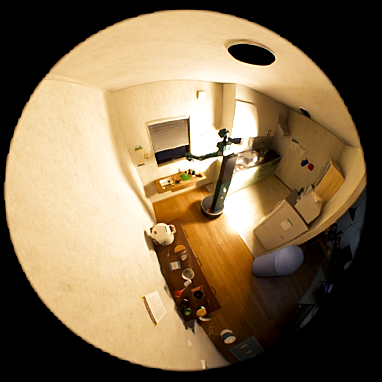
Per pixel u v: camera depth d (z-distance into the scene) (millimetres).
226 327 662
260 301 898
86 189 348
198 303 687
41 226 78
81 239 225
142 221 1159
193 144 1911
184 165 2190
